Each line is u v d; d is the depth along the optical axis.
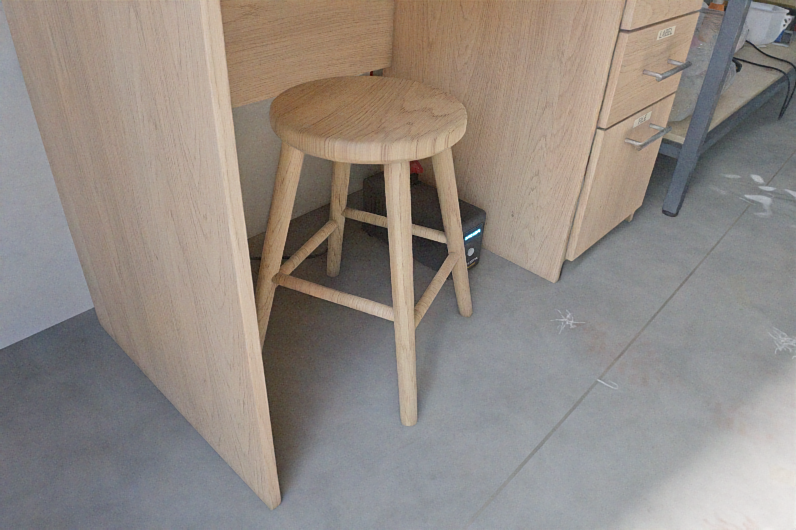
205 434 0.880
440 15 1.208
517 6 1.080
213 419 0.818
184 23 0.453
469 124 1.270
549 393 1.010
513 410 0.975
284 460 0.872
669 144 1.492
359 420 0.943
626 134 1.175
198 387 0.807
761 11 2.339
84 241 0.935
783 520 0.816
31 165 0.944
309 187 1.455
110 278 0.909
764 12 2.335
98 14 0.559
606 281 1.297
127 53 0.547
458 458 0.890
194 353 0.758
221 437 0.826
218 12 0.440
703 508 0.831
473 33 1.170
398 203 0.794
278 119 0.790
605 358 1.089
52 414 0.918
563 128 1.115
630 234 1.472
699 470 0.886
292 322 1.135
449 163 0.946
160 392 0.970
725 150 1.977
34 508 0.781
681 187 1.508
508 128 1.203
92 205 0.823
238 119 1.214
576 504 0.831
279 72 1.132
